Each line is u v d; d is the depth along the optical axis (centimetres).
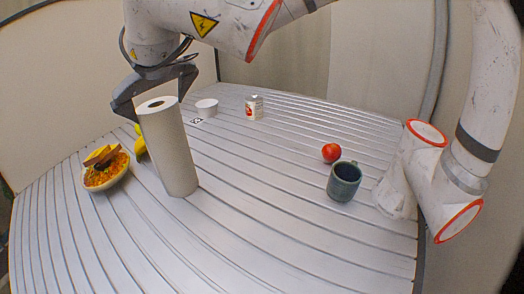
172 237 34.2
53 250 23.0
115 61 72.4
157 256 29.8
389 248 25.9
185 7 12.8
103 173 42.9
